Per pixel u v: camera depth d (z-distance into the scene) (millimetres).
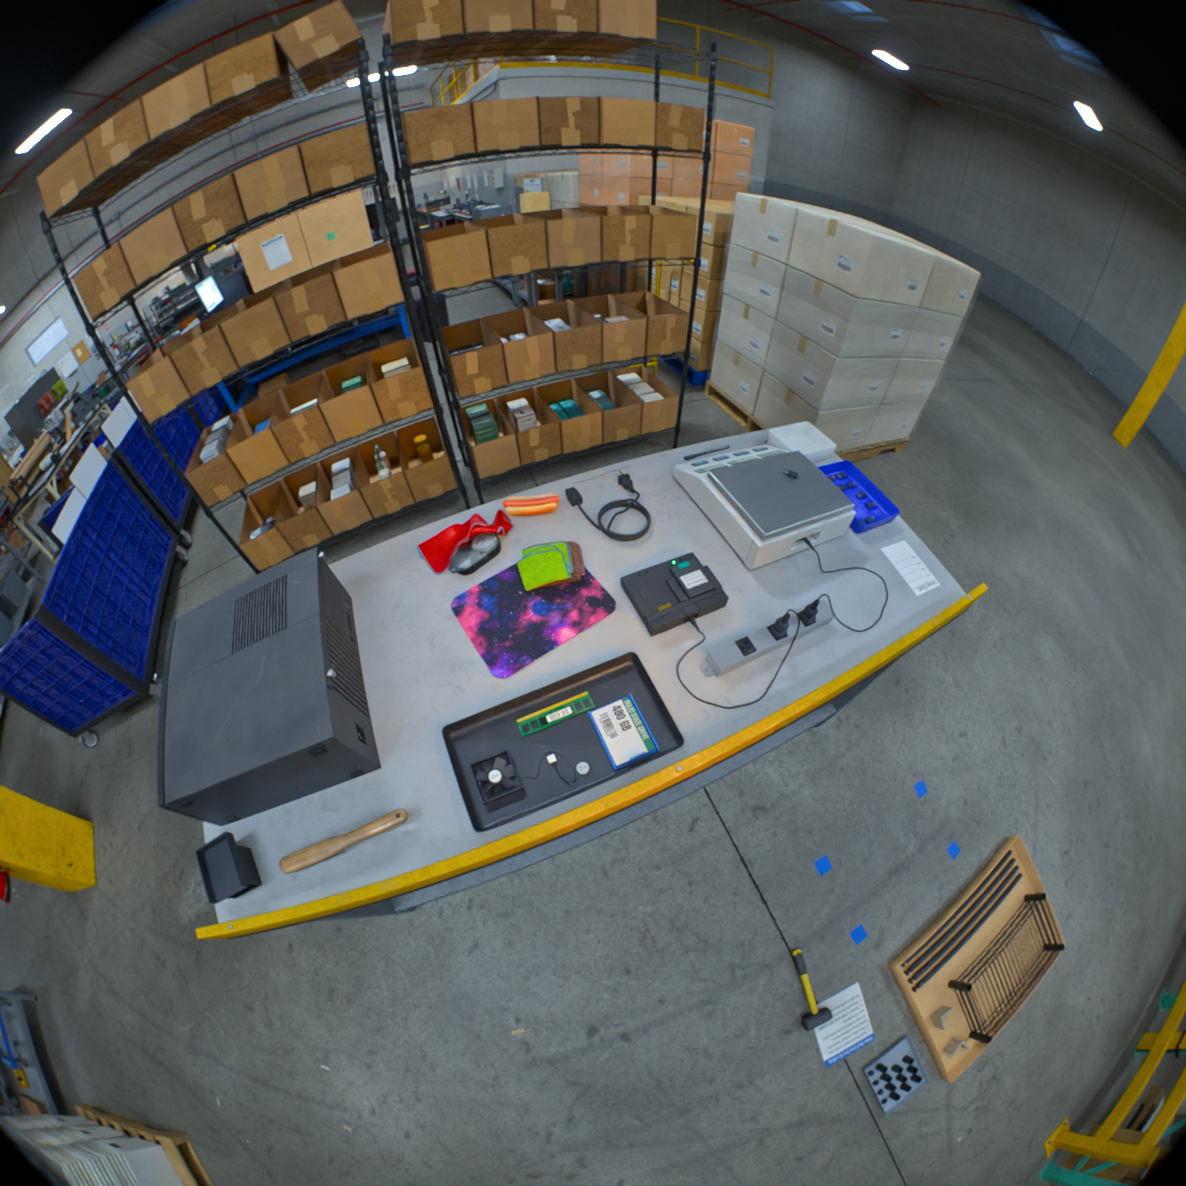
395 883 547
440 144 797
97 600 1275
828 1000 1111
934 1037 941
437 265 1187
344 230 2356
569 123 857
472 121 771
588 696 757
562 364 1770
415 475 1929
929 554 935
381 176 812
